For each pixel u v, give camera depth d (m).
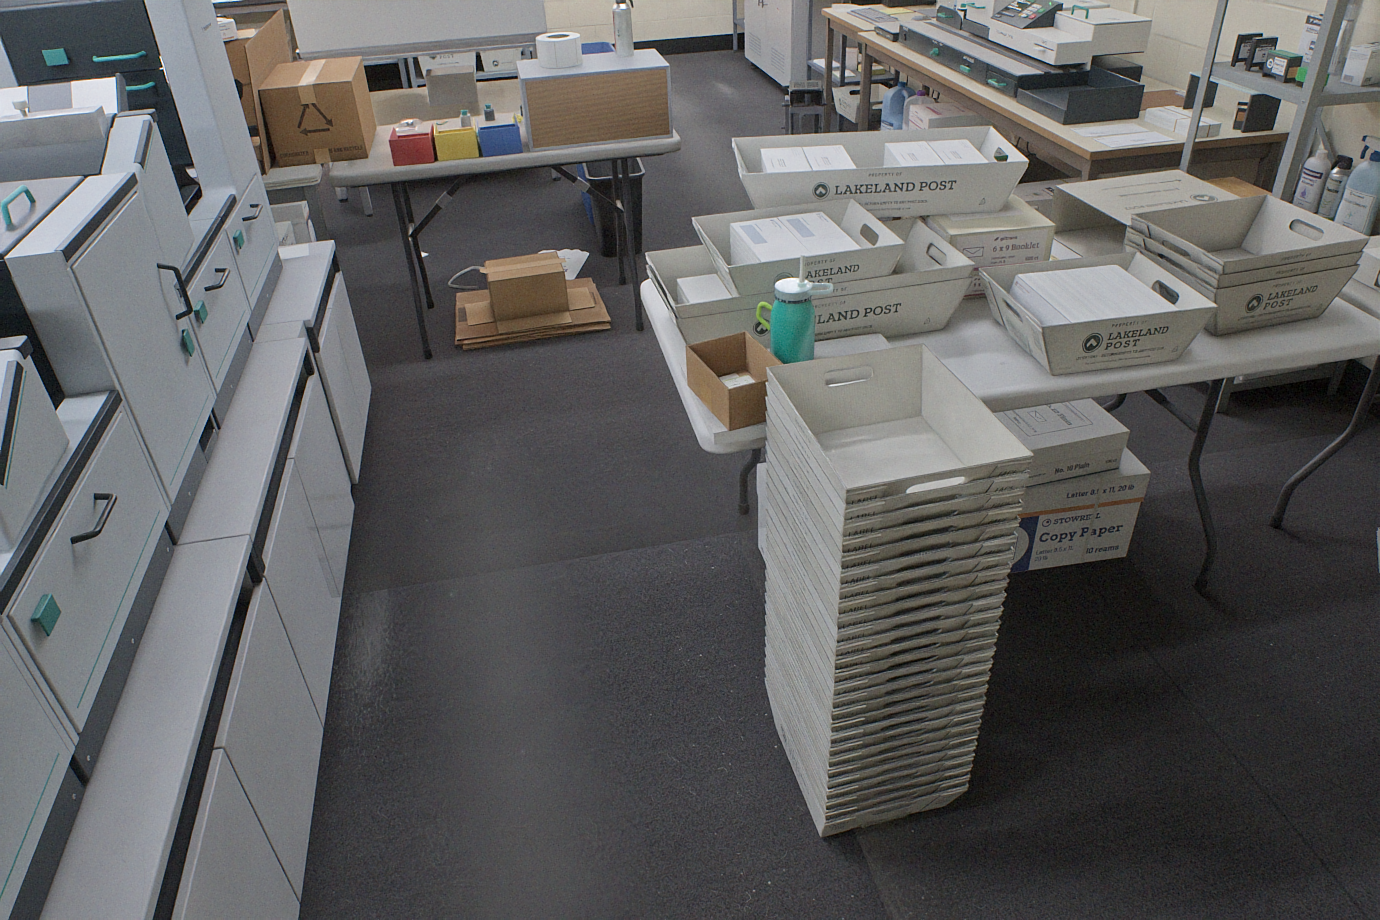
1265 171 3.224
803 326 1.802
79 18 2.156
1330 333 1.999
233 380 2.209
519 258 3.873
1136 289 1.964
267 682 1.746
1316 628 2.275
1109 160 3.091
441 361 3.603
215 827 1.404
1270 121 3.135
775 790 1.966
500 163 3.229
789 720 1.913
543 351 3.636
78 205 1.603
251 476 1.929
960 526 1.448
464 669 2.284
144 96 2.264
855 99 5.516
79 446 1.407
